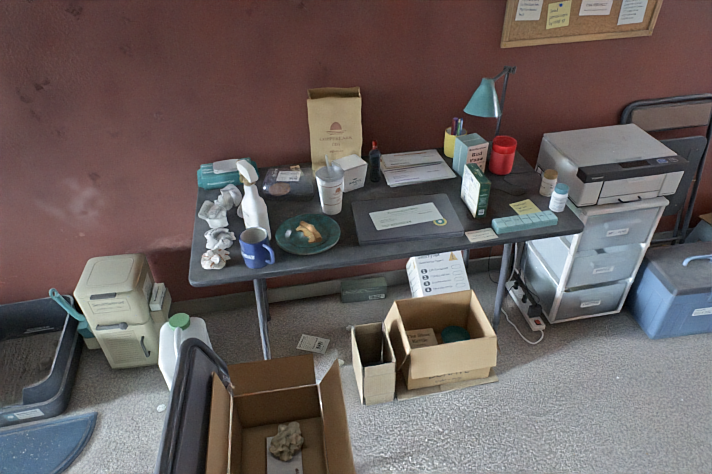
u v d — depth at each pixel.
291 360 1.249
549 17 1.794
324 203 1.640
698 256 2.062
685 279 2.020
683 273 2.048
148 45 1.616
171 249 2.108
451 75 1.872
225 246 1.500
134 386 2.031
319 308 2.350
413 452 1.789
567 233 1.580
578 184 1.821
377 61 1.787
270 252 1.405
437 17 1.733
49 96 1.654
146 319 1.958
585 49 1.909
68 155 1.784
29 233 1.941
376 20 1.701
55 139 1.742
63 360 1.930
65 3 1.504
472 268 2.496
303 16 1.651
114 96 1.692
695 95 2.111
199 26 1.610
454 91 1.913
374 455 1.783
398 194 1.753
